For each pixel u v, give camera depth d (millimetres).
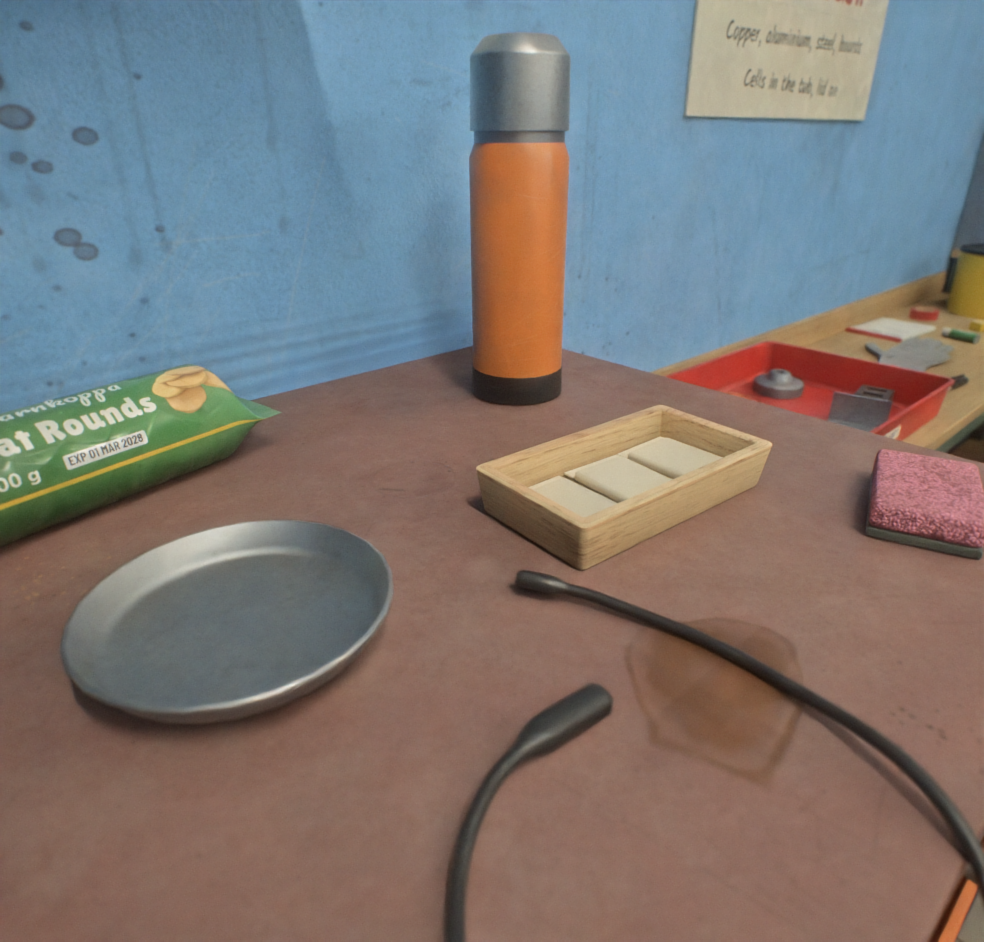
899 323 1403
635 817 227
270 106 523
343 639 295
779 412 556
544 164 494
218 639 295
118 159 468
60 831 223
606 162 786
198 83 486
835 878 208
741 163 967
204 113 494
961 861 213
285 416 552
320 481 448
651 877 208
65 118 442
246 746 253
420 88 601
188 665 281
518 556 367
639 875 209
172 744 254
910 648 301
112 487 399
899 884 206
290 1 508
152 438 409
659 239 898
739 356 1058
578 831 222
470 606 328
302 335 602
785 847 217
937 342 1246
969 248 1467
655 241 894
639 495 365
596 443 446
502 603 330
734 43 862
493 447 496
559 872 210
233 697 265
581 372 652
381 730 260
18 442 359
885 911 199
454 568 357
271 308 575
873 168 1254
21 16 412
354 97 564
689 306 997
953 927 750
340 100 557
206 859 214
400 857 214
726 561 362
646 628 313
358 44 552
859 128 1168
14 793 236
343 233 597
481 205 514
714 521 400
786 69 957
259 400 586
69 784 239
